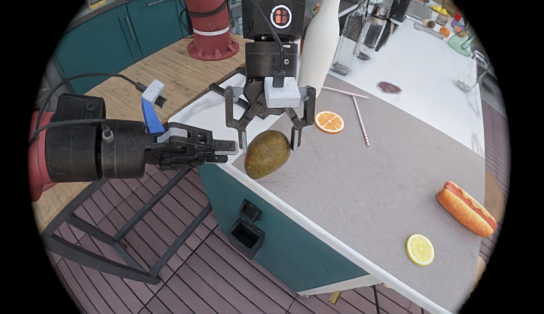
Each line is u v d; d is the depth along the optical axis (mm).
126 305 971
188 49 782
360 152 483
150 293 1022
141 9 1272
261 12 179
